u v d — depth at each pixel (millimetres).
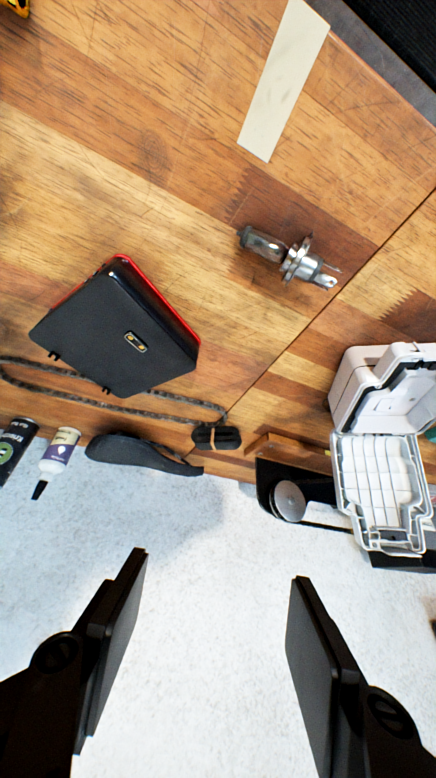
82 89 148
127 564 93
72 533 496
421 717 564
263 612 555
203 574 549
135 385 303
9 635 390
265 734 444
